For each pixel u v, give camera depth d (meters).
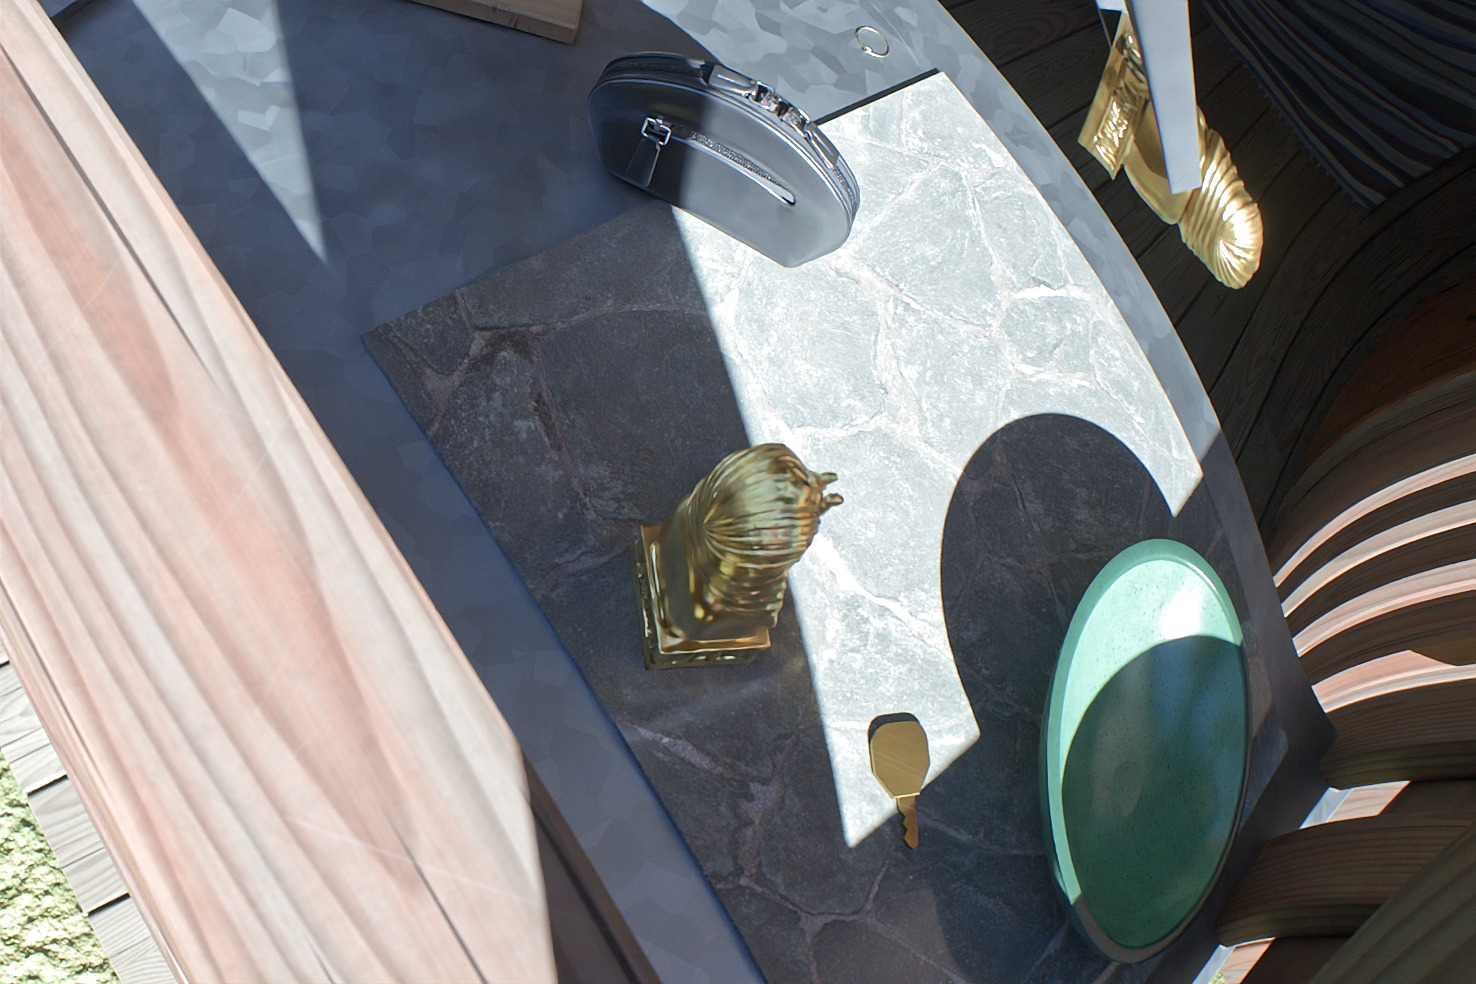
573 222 0.542
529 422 0.497
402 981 0.285
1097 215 0.553
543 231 0.540
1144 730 0.424
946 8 1.746
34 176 0.380
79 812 1.252
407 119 0.565
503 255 0.534
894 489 0.483
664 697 0.450
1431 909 0.278
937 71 0.589
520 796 0.303
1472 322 1.258
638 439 0.494
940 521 0.477
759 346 0.512
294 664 0.318
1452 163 1.716
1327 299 1.543
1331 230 1.625
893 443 0.492
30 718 1.292
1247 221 0.270
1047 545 0.471
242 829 0.301
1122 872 0.394
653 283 0.524
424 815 0.301
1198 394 0.507
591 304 0.520
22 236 0.371
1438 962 0.260
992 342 0.513
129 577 0.328
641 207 0.541
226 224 0.541
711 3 0.601
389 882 0.295
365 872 0.296
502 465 0.490
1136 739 0.424
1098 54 1.738
